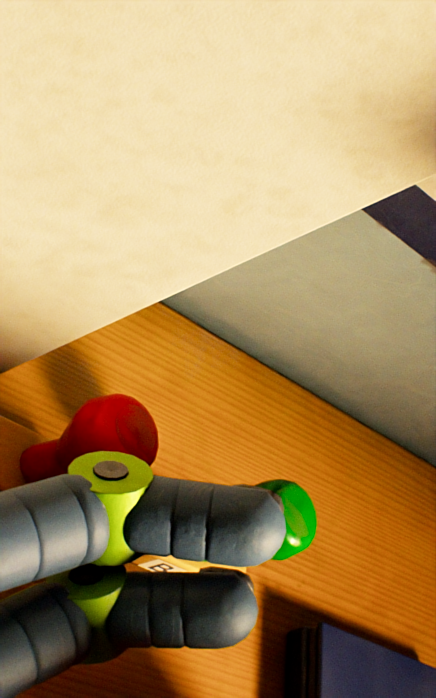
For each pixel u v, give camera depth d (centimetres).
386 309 53.8
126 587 21.8
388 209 47.7
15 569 20.3
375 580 58.7
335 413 60.4
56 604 21.3
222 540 21.5
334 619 55.4
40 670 21.0
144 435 40.2
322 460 58.5
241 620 21.8
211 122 24.9
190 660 48.0
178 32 22.8
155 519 21.5
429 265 50.8
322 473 58.1
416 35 22.5
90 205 27.4
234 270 51.8
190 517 21.5
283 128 24.9
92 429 39.4
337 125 24.8
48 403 46.7
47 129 25.3
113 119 24.9
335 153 25.5
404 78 23.5
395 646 58.2
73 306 31.0
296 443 57.4
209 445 52.8
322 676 50.5
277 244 28.4
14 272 29.9
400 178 26.1
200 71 23.6
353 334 55.6
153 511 21.5
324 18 22.3
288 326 55.3
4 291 30.6
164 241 28.5
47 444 41.9
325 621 54.9
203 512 21.5
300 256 50.7
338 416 60.5
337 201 26.9
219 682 48.8
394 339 55.8
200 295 53.5
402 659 54.9
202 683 48.1
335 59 23.2
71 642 21.2
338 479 58.9
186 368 53.2
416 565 61.6
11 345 32.8
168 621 21.6
